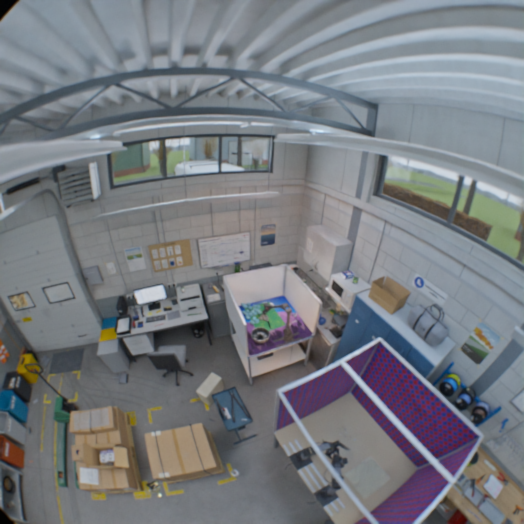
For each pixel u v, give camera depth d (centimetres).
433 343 173.3
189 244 339.1
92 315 294.0
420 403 151.5
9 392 114.0
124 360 285.8
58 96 72.3
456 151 149.4
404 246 231.5
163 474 138.8
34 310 218.4
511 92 59.0
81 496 83.6
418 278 220.6
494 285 141.5
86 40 37.4
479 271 150.6
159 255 321.0
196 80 157.8
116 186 245.4
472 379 160.8
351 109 248.2
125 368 287.5
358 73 135.8
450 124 144.5
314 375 155.7
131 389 263.7
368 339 237.5
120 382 264.2
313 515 146.5
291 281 354.9
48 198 183.7
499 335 136.8
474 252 157.1
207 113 148.7
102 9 25.8
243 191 343.8
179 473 145.7
